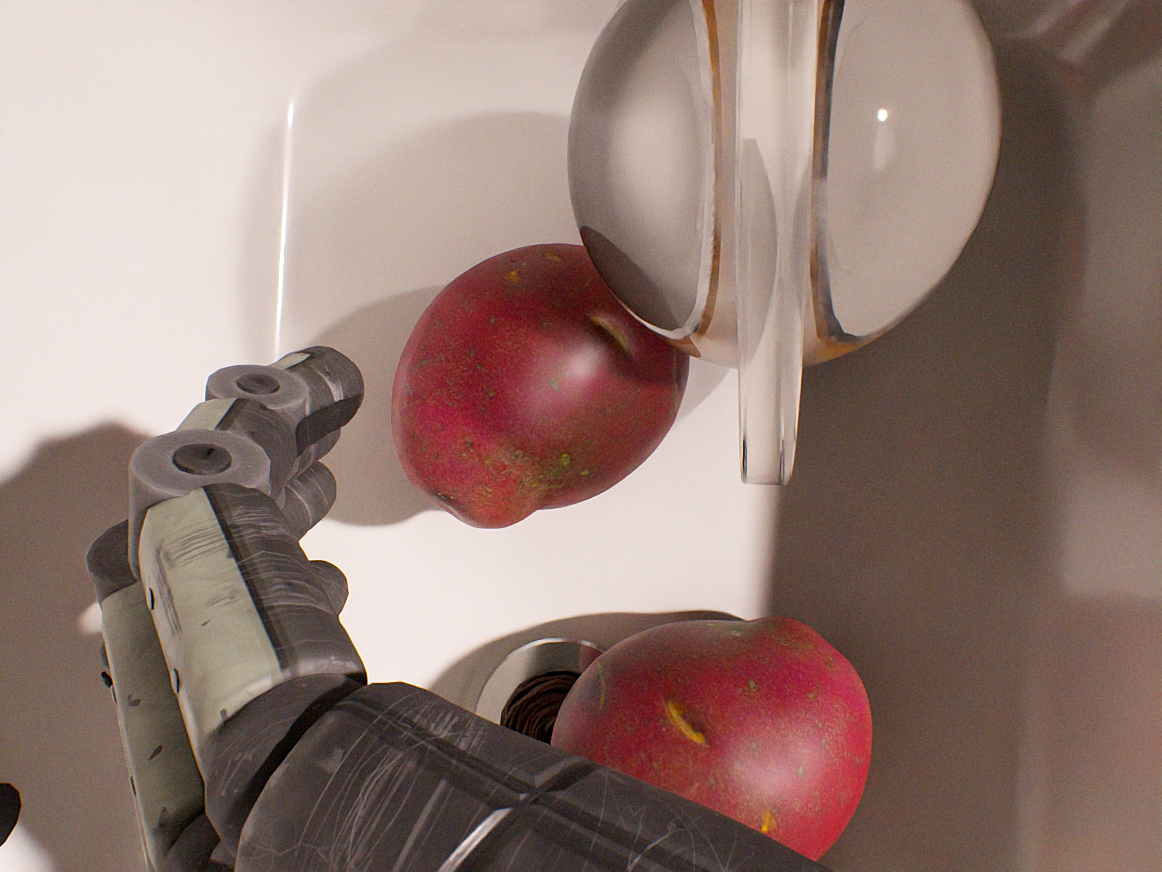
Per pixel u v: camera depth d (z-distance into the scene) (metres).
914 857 0.245
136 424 0.213
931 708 0.244
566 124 0.254
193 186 0.227
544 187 0.255
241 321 0.249
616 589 0.254
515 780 0.055
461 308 0.190
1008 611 0.241
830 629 0.247
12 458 0.181
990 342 0.241
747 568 0.249
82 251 0.194
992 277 0.241
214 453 0.085
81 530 0.200
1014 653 0.241
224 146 0.237
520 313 0.186
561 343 0.185
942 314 0.242
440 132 0.258
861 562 0.246
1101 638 0.219
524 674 0.256
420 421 0.187
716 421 0.250
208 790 0.059
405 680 0.262
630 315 0.194
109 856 0.216
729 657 0.201
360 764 0.054
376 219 0.261
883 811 0.246
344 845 0.052
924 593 0.244
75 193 0.192
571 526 0.255
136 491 0.080
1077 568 0.230
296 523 0.148
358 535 0.263
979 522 0.242
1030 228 0.239
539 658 0.255
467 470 0.187
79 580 0.200
